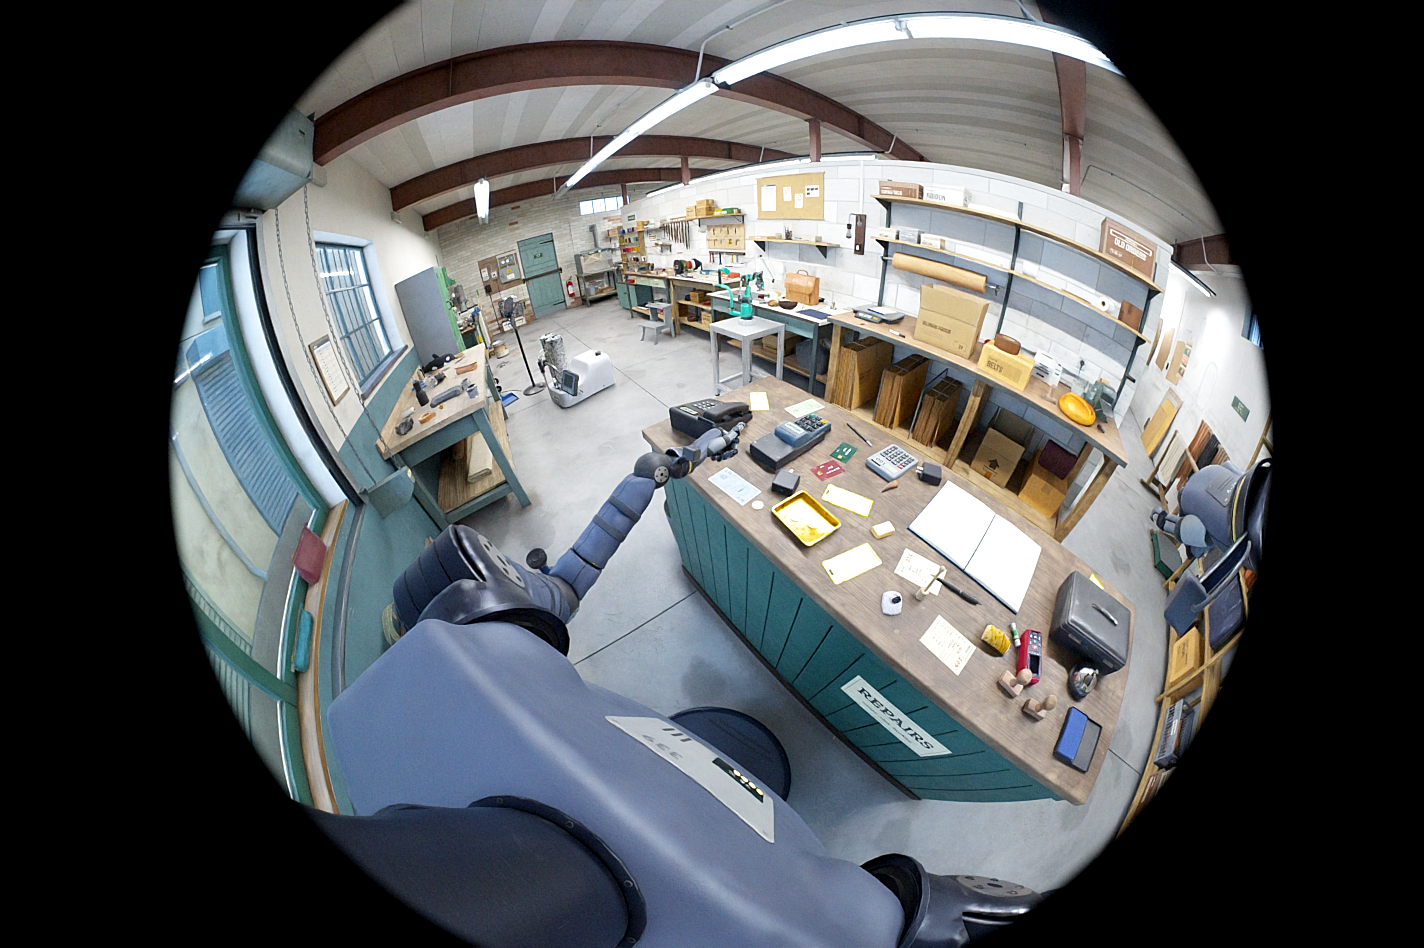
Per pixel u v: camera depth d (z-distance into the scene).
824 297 2.934
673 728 0.210
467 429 1.563
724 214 3.118
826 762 0.863
